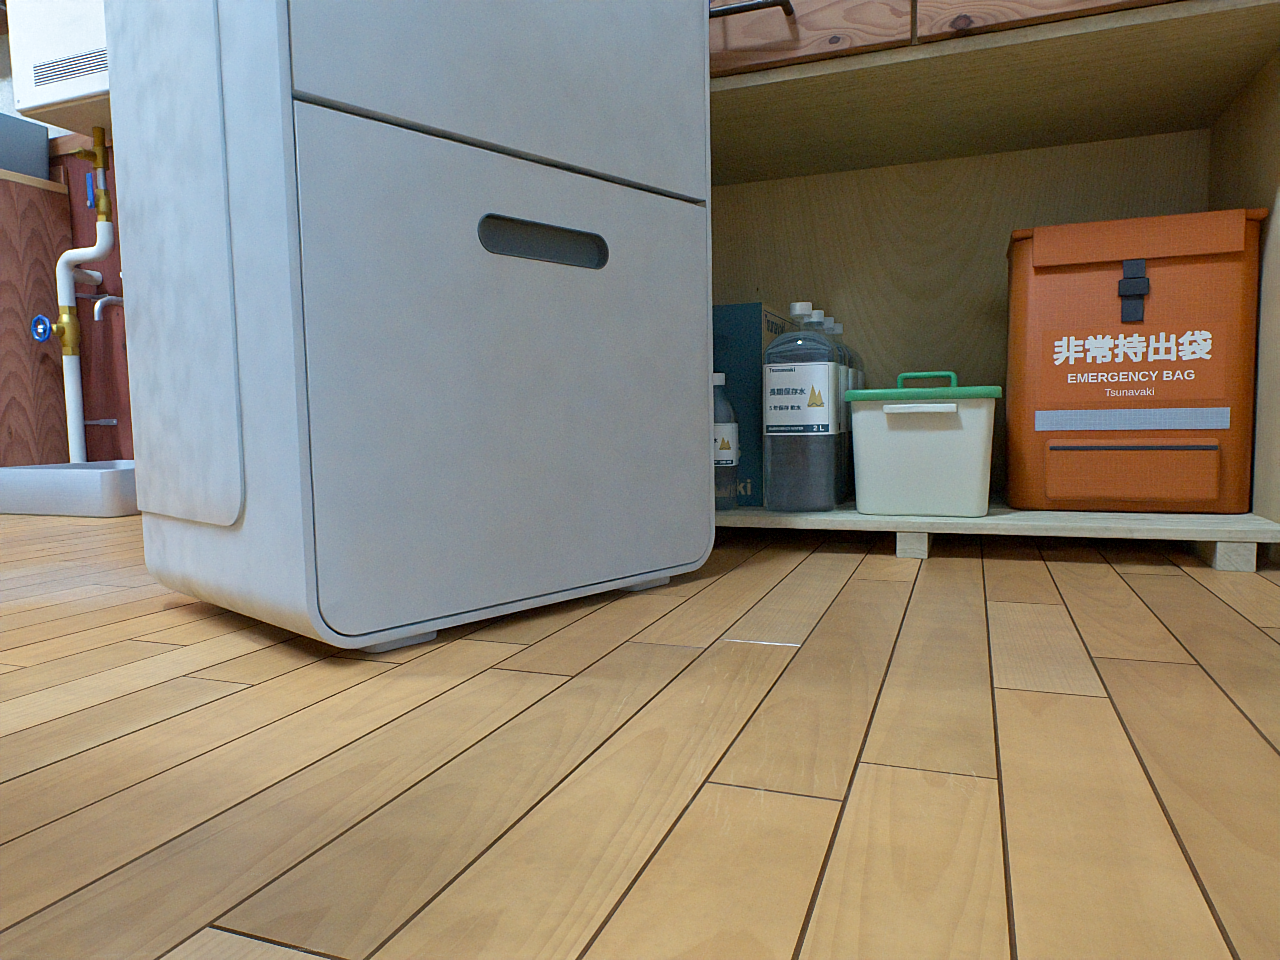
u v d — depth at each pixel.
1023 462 1.233
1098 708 0.570
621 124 0.904
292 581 0.686
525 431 0.826
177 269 0.792
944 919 0.338
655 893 0.360
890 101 1.241
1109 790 0.448
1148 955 0.313
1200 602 0.869
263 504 0.712
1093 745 0.508
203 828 0.426
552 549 0.858
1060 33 1.034
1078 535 1.081
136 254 0.863
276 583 0.707
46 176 2.335
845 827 0.414
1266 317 1.117
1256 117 1.166
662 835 0.410
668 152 0.960
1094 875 0.368
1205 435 1.146
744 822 0.421
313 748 0.527
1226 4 0.972
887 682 0.634
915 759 0.493
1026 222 1.499
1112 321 1.175
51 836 0.420
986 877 0.367
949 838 0.401
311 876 0.379
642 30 0.922
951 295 1.552
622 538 0.932
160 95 0.790
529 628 0.815
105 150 2.174
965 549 1.225
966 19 1.050
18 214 2.239
